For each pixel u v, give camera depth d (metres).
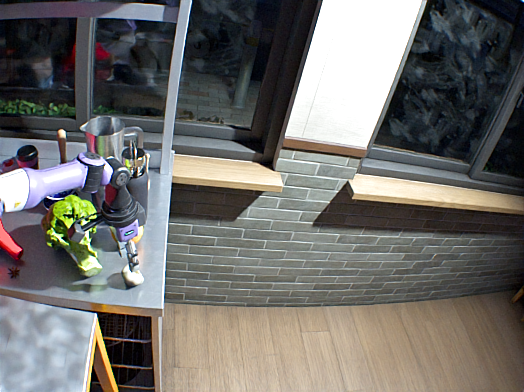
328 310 1.860
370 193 1.317
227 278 1.620
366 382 1.549
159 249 0.843
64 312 0.637
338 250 1.602
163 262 0.816
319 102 1.140
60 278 0.703
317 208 1.425
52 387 0.509
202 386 1.393
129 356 1.112
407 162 1.477
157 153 1.045
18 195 0.400
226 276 1.610
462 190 1.518
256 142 1.326
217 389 1.397
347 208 1.447
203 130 1.265
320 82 1.096
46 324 0.602
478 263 1.899
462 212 1.582
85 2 0.726
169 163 1.041
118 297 0.712
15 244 0.688
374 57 1.060
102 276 0.741
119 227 0.608
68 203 0.689
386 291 1.889
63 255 0.752
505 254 1.908
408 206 1.495
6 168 0.853
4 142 0.926
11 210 0.398
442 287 1.985
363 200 1.432
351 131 1.223
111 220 0.601
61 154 0.889
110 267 0.765
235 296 1.715
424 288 1.947
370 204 1.452
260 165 1.298
